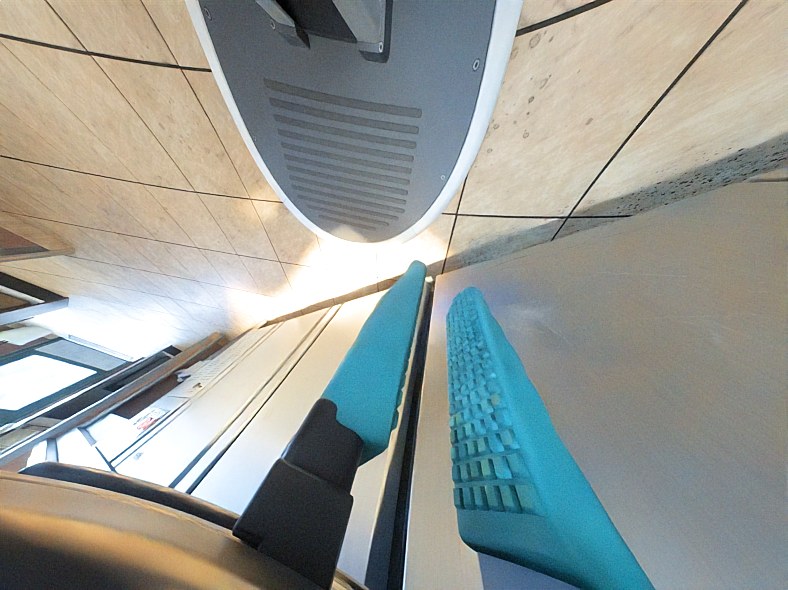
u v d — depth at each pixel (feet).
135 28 1.894
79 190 3.526
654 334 0.676
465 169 1.042
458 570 0.492
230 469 1.124
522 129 1.452
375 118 1.025
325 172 1.271
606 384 0.618
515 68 1.323
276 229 2.761
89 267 5.516
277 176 1.396
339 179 1.267
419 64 0.882
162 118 2.278
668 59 1.234
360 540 0.609
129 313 7.425
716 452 0.484
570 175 1.534
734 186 1.056
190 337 7.607
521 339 0.854
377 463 0.737
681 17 1.179
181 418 2.092
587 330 0.764
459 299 0.269
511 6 0.766
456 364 0.192
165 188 2.922
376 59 0.891
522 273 1.221
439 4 0.800
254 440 1.210
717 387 0.551
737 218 0.911
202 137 2.252
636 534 0.444
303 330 2.483
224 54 1.095
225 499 0.986
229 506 0.944
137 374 8.343
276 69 1.049
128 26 1.906
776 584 0.398
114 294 6.457
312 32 0.920
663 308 0.728
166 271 4.588
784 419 0.498
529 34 1.258
